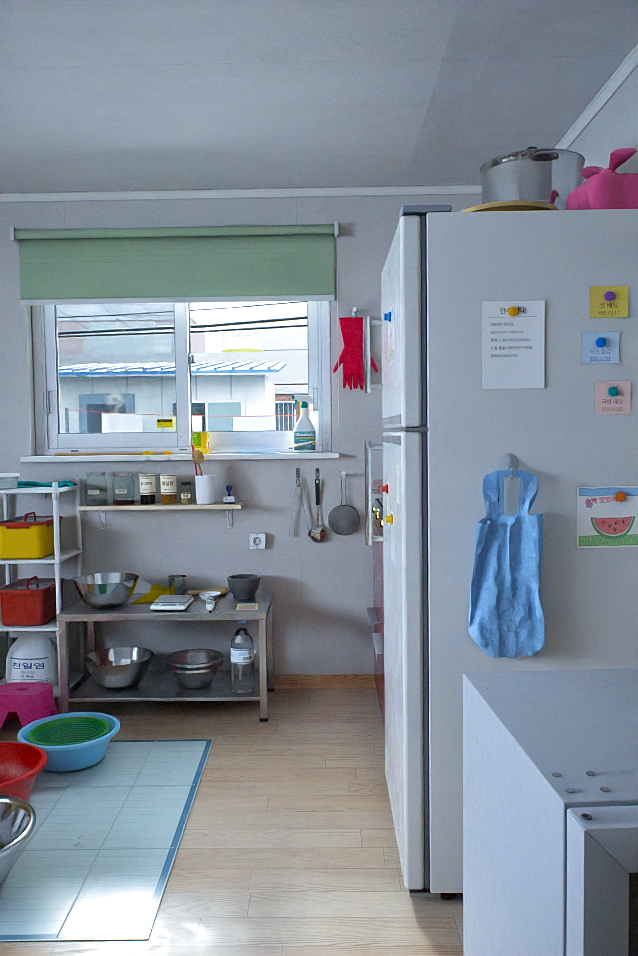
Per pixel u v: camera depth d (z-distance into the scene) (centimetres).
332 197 367.2
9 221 370.1
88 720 309.3
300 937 191.9
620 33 226.5
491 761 98.6
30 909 204.2
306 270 367.4
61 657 336.0
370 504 263.1
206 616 333.0
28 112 276.4
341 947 188.0
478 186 363.5
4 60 238.0
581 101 273.1
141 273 368.7
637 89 239.7
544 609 198.9
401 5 210.2
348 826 245.7
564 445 196.6
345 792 269.0
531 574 194.1
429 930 194.0
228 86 257.8
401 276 195.5
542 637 194.9
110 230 364.0
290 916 200.3
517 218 193.8
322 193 366.1
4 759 276.9
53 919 199.8
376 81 255.5
